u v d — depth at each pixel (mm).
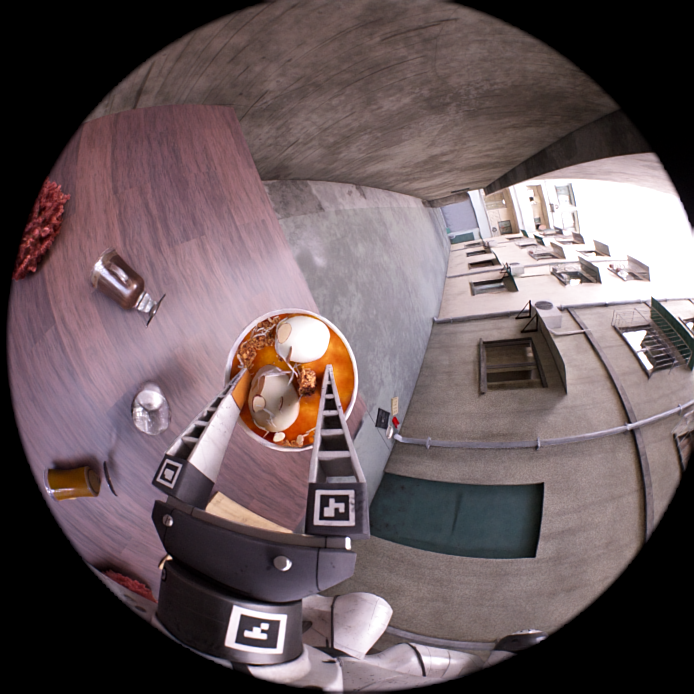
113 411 165
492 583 666
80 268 105
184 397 298
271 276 502
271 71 235
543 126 659
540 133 833
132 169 139
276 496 425
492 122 865
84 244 101
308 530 52
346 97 551
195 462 74
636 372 1125
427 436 2651
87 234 101
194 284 330
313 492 66
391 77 413
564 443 1465
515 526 1111
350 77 391
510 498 1418
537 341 3049
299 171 1375
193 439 84
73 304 101
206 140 273
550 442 1549
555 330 2981
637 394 943
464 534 1337
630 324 1663
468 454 2135
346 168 1716
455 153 1838
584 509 684
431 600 759
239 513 319
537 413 2034
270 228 497
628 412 934
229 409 119
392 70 357
